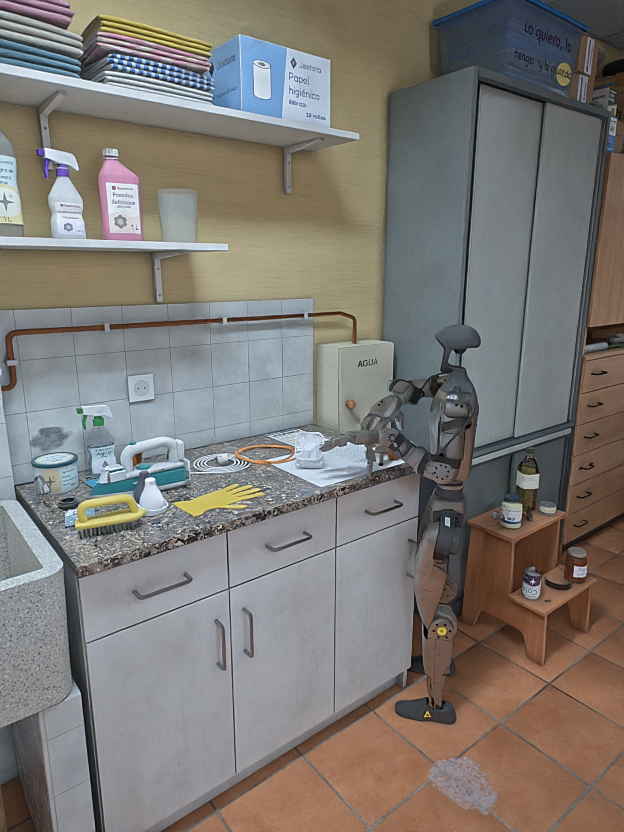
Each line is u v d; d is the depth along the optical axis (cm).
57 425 169.8
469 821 159.3
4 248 151.5
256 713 163.4
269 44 165.0
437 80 204.4
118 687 134.2
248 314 202.9
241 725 160.7
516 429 253.4
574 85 243.8
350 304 232.9
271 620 160.2
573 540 316.2
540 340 251.1
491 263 222.3
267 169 197.8
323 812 161.8
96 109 153.0
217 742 156.4
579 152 241.5
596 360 283.4
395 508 178.0
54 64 132.0
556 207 238.9
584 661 223.8
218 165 186.5
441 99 204.2
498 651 229.4
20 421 163.3
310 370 225.3
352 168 220.3
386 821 159.2
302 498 156.2
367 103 218.8
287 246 208.8
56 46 131.7
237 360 203.8
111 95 140.8
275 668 164.7
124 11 160.8
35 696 120.9
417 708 194.8
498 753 181.4
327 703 181.8
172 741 146.9
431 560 178.4
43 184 156.4
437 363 223.3
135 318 178.1
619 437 317.1
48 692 122.5
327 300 225.1
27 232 156.3
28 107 151.0
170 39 146.9
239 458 186.1
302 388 224.5
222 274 194.8
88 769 132.6
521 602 221.2
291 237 209.1
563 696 205.5
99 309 170.9
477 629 243.3
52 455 164.8
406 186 222.4
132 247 149.4
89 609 126.0
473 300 219.8
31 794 152.6
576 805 164.3
